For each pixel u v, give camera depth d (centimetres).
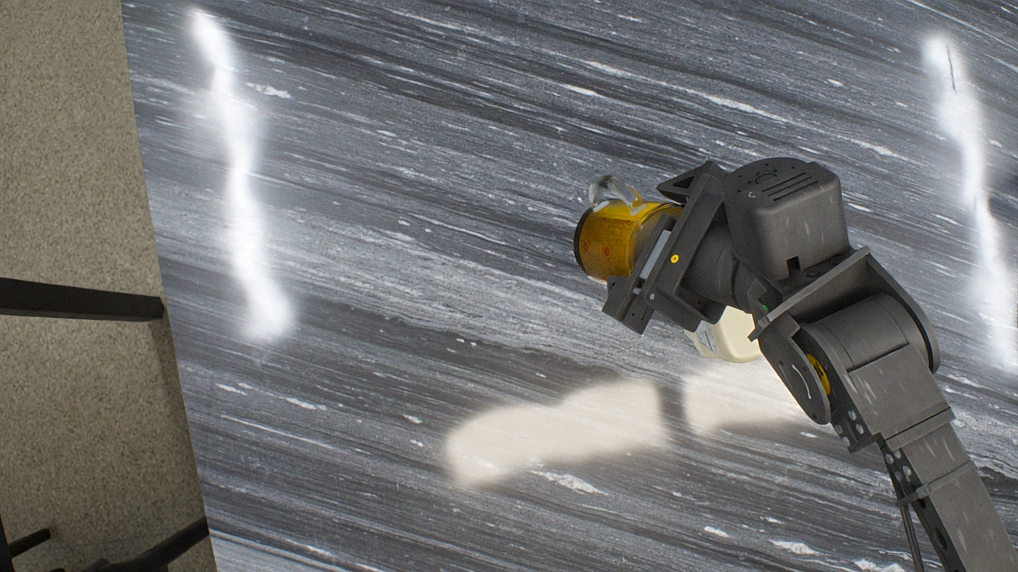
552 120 86.0
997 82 86.3
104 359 162.6
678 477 83.4
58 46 167.3
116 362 162.6
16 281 110.9
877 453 83.5
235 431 83.8
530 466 83.5
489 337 84.4
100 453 161.3
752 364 84.2
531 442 83.7
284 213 85.4
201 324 84.6
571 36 86.7
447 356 84.3
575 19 86.8
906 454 43.1
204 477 83.5
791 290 48.1
